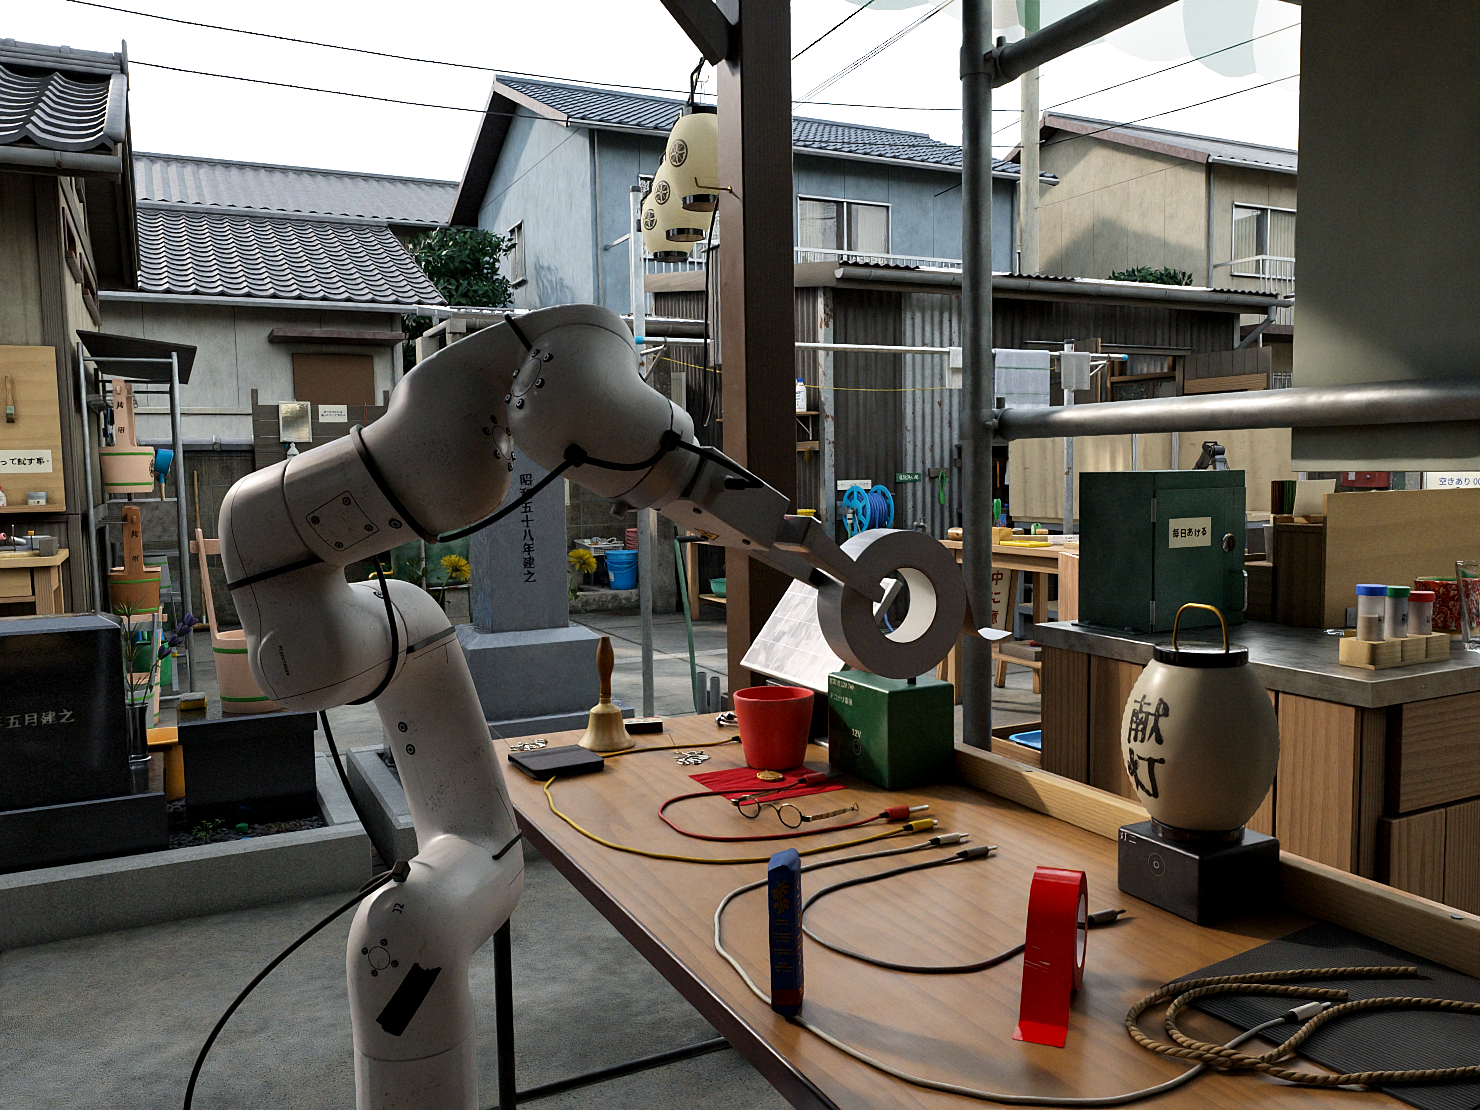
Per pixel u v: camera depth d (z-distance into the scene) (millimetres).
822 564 820
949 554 905
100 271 8210
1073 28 1699
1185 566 1792
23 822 2842
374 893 763
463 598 7341
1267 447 7138
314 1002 2449
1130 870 1056
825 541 807
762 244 2079
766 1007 855
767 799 1383
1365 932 960
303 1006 2431
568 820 1306
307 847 3043
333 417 8705
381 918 744
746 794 1406
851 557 876
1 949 2745
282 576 744
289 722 3285
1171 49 2744
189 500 8436
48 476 5090
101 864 2864
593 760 1528
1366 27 1343
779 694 1589
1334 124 1386
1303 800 1477
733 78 2064
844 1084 747
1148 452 7691
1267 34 2921
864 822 1281
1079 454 6592
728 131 2093
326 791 3485
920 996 868
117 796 2945
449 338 8026
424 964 745
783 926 829
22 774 2860
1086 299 8014
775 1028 823
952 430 7944
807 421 7673
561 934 2784
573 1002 2429
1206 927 987
